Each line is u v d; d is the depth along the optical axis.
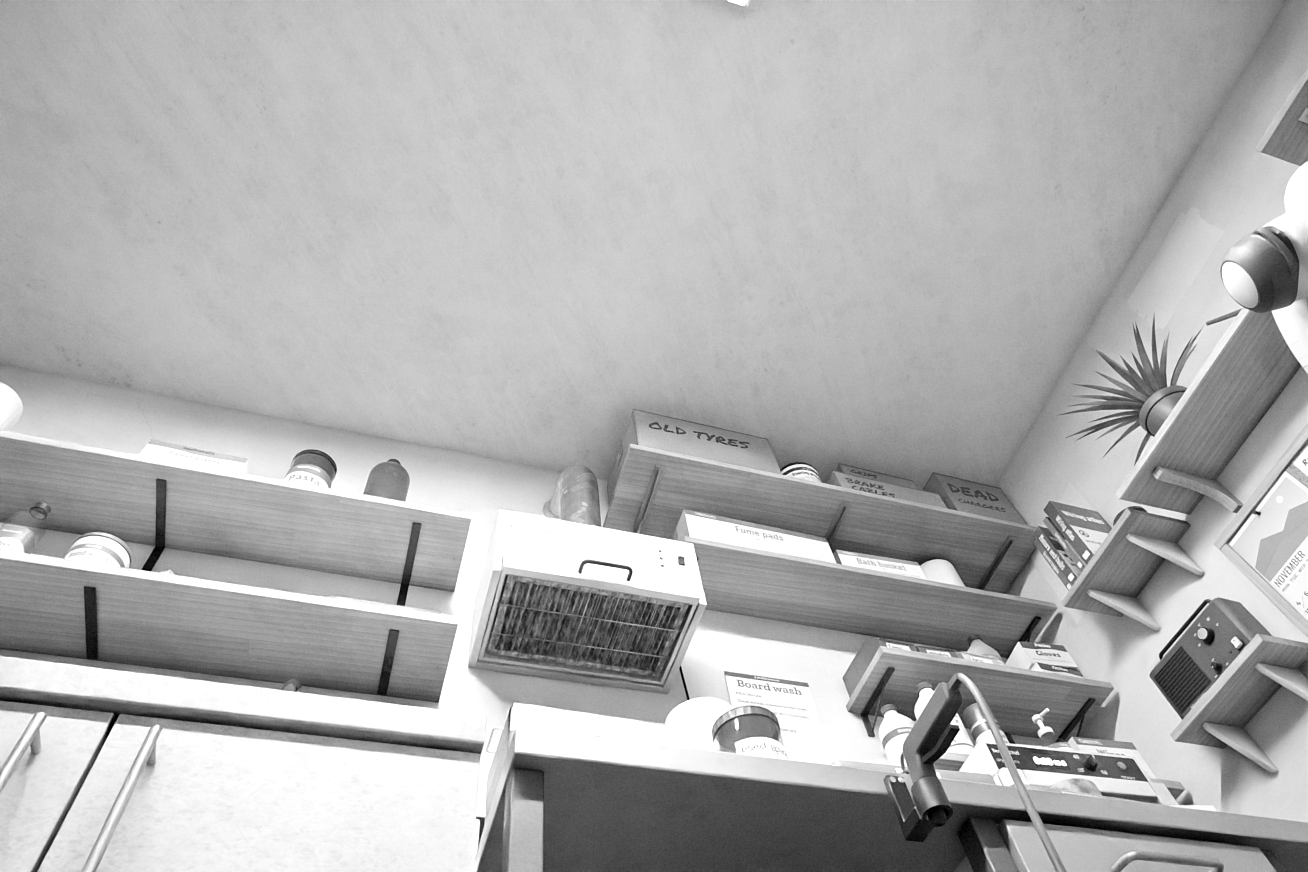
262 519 1.828
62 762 0.776
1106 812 1.127
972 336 2.438
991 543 2.464
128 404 2.204
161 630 1.548
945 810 0.970
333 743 0.873
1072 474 2.413
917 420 2.570
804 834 1.067
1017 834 1.063
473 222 2.122
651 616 1.802
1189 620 1.881
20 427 2.018
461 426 2.421
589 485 2.195
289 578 1.876
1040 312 2.419
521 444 2.473
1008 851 1.052
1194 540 1.992
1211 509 1.965
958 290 2.357
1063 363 2.516
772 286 2.294
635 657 1.860
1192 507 2.003
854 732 1.999
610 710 1.836
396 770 0.869
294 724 0.872
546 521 1.862
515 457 2.494
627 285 2.251
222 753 0.829
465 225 2.124
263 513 1.820
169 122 1.933
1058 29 2.025
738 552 2.116
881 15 1.969
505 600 1.738
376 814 0.824
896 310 2.370
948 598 2.273
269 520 1.831
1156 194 2.268
